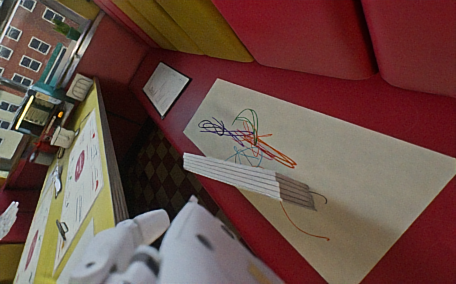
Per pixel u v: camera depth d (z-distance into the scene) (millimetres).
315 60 226
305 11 178
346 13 160
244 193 305
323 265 205
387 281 170
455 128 175
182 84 604
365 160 213
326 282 198
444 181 168
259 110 347
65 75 992
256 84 377
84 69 1015
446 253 154
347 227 202
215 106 445
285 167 274
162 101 666
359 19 162
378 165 203
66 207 402
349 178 217
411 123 198
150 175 1075
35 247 471
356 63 194
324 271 202
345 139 234
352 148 225
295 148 274
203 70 549
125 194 1147
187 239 50
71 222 338
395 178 191
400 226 177
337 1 155
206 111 463
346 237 200
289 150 279
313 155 253
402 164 191
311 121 272
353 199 208
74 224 322
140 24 662
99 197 286
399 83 177
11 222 442
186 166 319
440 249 157
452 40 123
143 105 803
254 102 363
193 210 72
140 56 1098
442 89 155
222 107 425
